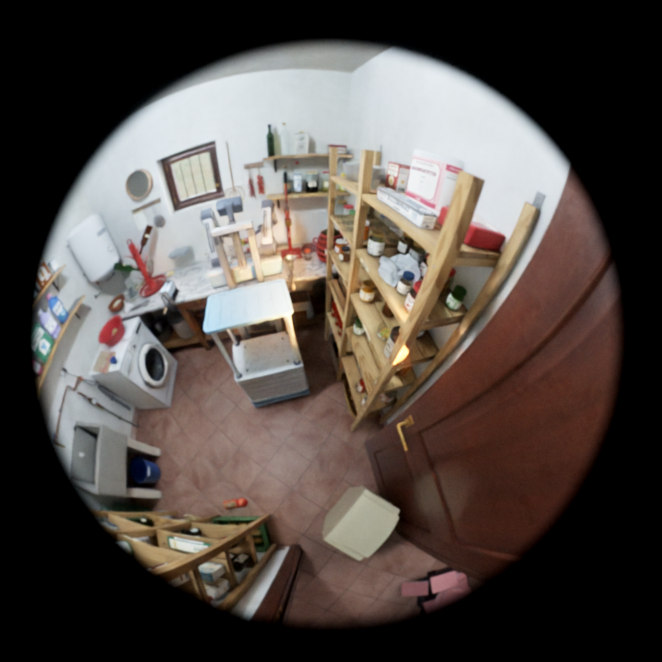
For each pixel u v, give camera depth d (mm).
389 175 781
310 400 1904
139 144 700
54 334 572
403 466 897
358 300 1088
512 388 316
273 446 1608
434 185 506
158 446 1433
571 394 170
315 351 2261
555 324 204
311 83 782
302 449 1607
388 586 759
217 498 1242
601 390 109
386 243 963
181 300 1493
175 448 1462
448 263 387
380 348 895
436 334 910
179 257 1607
